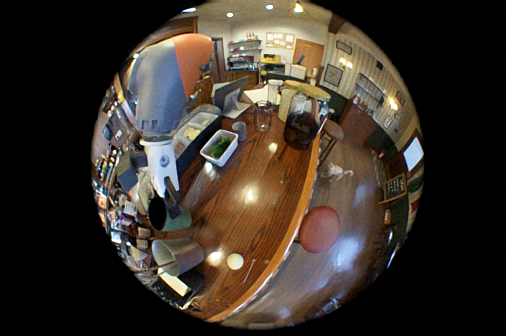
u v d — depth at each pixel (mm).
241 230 232
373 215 877
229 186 297
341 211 1087
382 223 655
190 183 296
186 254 118
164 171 118
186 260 103
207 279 126
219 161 295
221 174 317
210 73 2164
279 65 1761
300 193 286
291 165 336
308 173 320
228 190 291
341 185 1312
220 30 800
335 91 1585
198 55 73
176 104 102
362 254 495
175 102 98
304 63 1218
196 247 171
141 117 63
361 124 1456
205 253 183
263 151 365
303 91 209
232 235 223
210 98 1688
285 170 327
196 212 248
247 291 114
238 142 387
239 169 328
